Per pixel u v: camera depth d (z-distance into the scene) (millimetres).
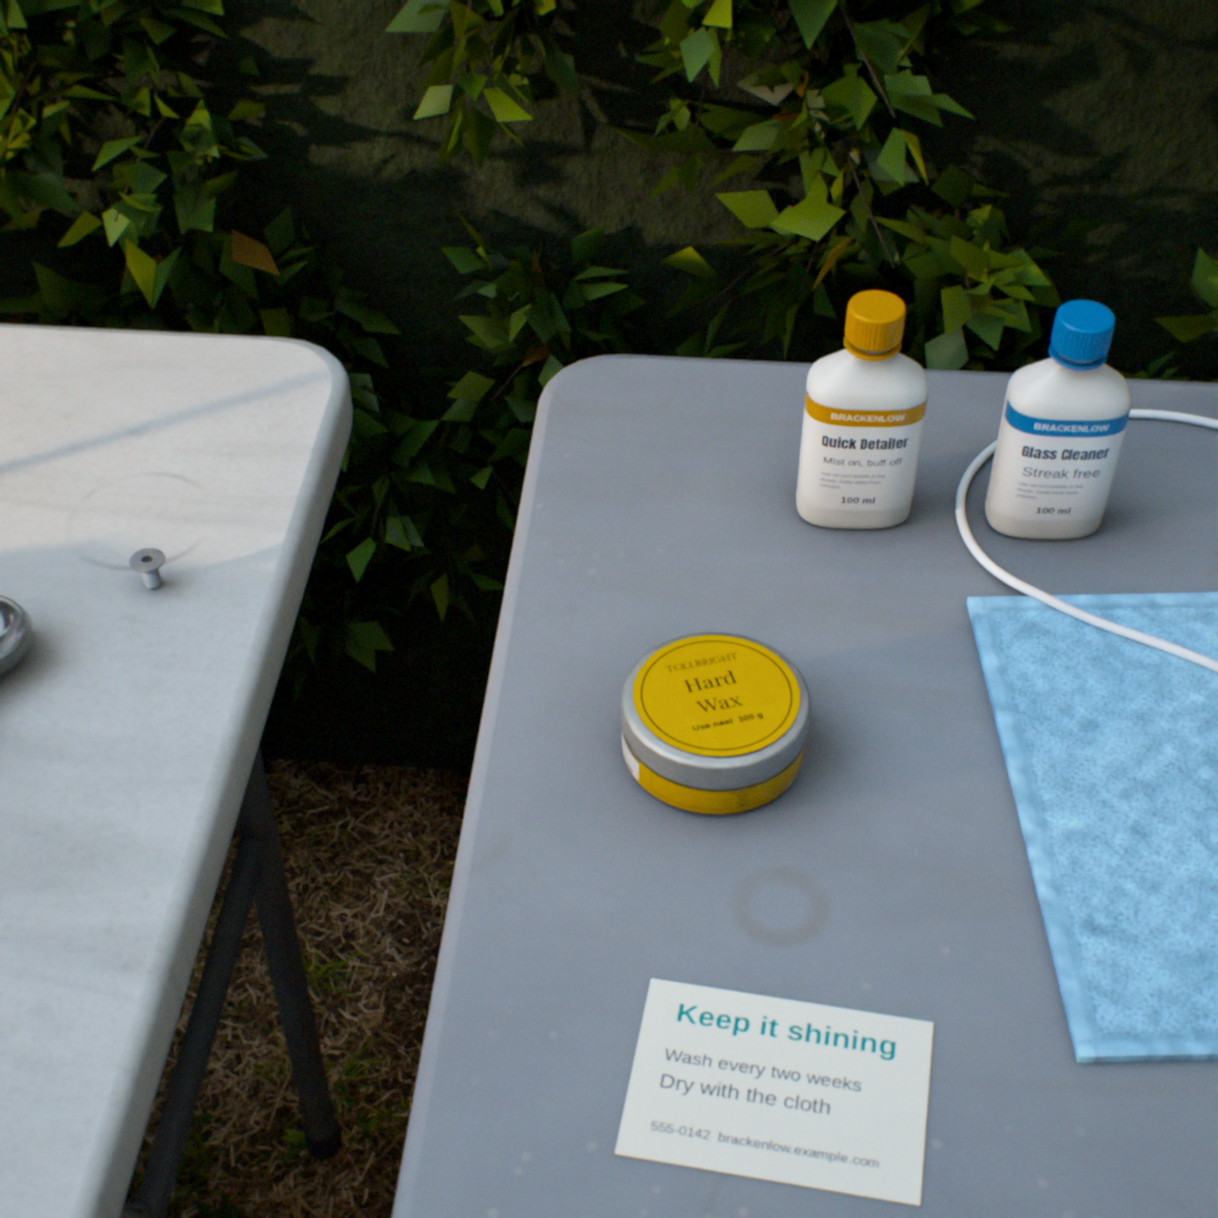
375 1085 1494
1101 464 835
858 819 747
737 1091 656
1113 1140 643
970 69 1150
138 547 865
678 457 913
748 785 735
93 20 1138
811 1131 644
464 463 1347
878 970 694
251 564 856
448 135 1124
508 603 839
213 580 848
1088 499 850
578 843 738
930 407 943
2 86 1102
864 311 799
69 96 1192
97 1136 643
